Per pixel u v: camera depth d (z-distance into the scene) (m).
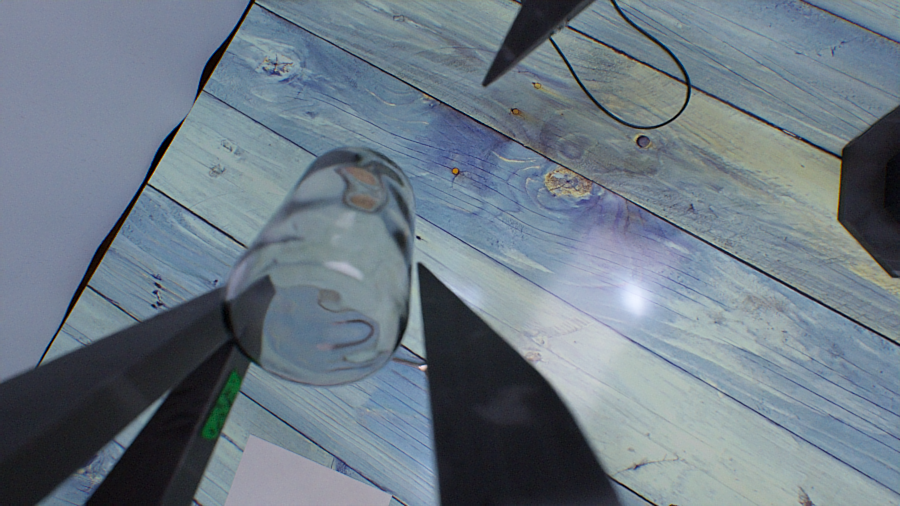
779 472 0.440
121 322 0.536
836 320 0.444
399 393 0.490
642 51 0.487
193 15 0.492
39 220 0.459
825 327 0.445
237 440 0.508
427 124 0.509
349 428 0.494
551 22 0.088
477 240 0.493
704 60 0.478
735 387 0.451
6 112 0.385
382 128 0.515
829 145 0.457
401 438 0.486
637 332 0.466
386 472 0.486
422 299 0.086
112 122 0.476
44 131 0.419
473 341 0.069
